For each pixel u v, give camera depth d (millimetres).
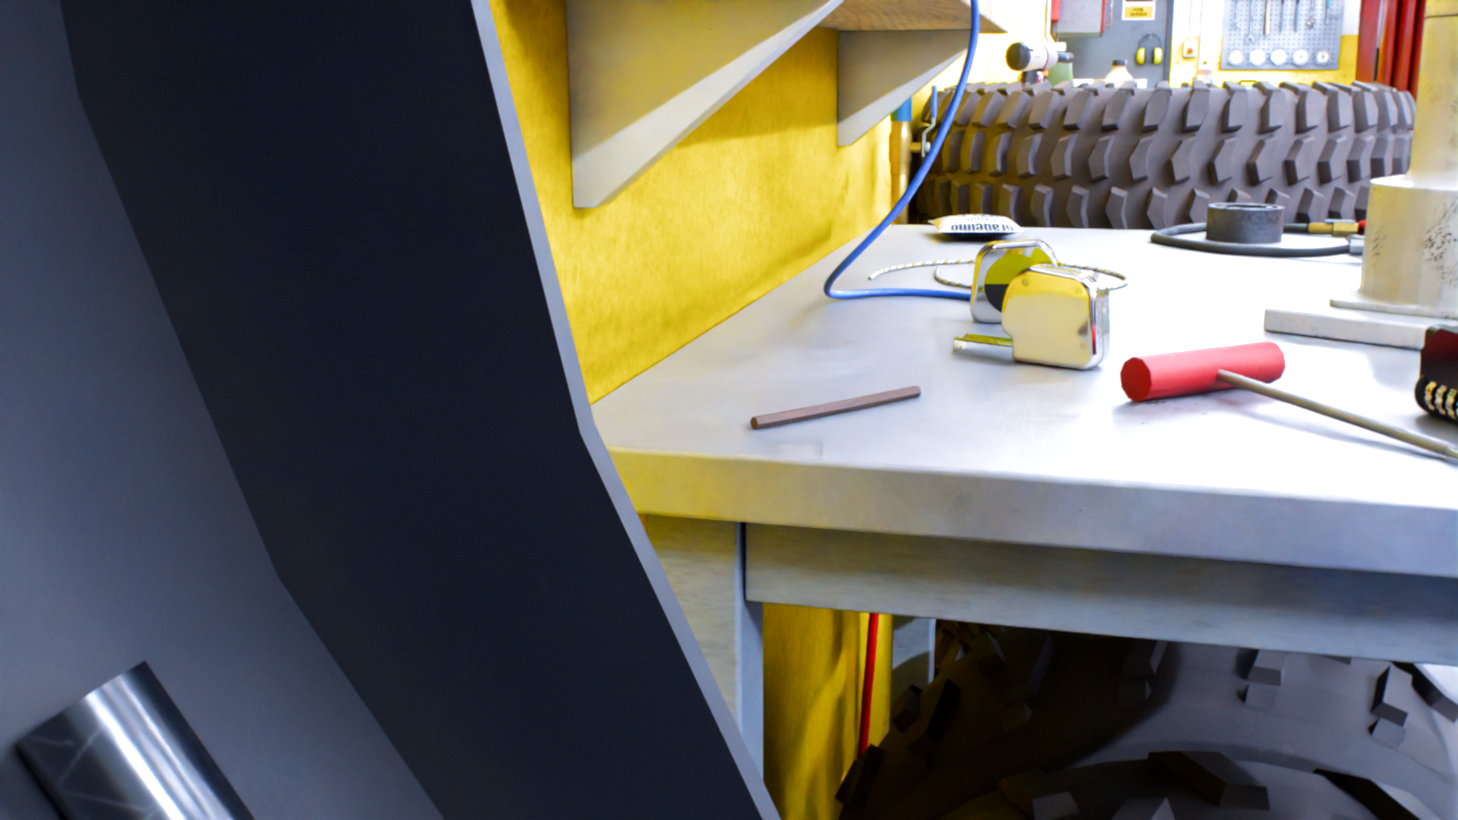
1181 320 824
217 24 258
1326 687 887
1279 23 10130
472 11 243
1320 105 1487
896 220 1489
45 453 237
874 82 1263
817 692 1357
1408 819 705
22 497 230
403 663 283
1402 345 730
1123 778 771
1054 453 526
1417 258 745
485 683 278
